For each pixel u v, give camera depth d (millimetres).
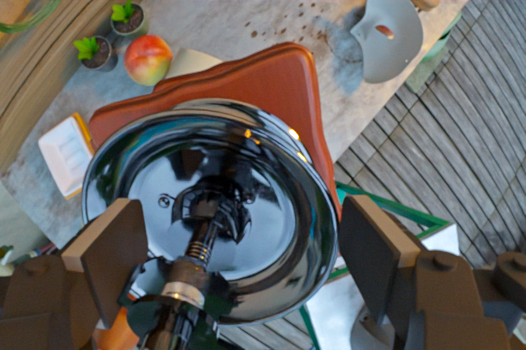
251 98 118
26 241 995
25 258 749
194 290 77
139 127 85
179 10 480
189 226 98
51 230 475
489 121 1551
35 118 442
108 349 291
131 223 80
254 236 120
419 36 416
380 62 506
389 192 1497
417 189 1504
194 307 65
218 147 104
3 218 693
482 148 1555
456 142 1522
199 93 118
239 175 109
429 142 1496
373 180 1464
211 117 82
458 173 1538
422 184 1506
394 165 1475
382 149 1460
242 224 109
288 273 116
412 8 415
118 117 124
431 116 1512
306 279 111
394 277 59
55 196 472
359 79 531
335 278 527
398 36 463
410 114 1485
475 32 1504
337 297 522
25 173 461
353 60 527
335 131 531
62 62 405
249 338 1442
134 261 80
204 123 86
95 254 57
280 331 1461
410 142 1480
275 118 118
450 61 1486
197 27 487
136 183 112
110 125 125
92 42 397
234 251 101
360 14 523
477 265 1616
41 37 318
